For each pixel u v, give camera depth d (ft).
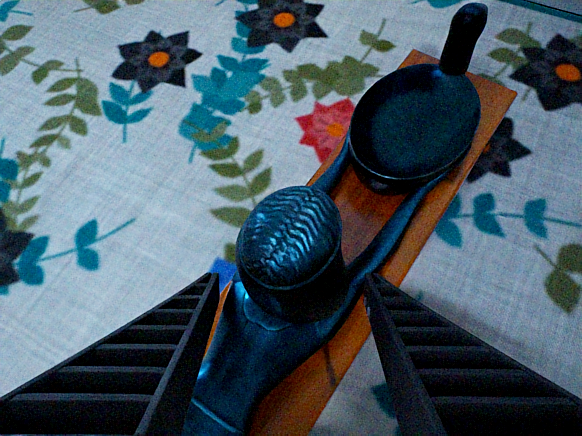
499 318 0.600
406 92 0.703
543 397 0.288
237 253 0.414
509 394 0.317
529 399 0.286
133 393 0.320
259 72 0.819
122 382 0.318
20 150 0.761
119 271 0.653
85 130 0.774
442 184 0.641
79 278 0.651
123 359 0.349
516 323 0.596
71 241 0.679
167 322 0.411
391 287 0.466
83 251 0.670
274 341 0.457
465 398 0.287
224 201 0.699
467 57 0.656
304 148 0.738
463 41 0.630
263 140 0.749
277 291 0.392
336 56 0.829
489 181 0.695
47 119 0.789
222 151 0.742
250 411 0.450
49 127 0.781
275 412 0.514
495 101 0.704
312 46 0.843
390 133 0.676
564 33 0.831
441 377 0.314
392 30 0.853
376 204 0.630
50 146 0.762
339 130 0.752
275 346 0.456
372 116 0.680
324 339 0.474
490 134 0.678
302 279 0.381
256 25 0.875
